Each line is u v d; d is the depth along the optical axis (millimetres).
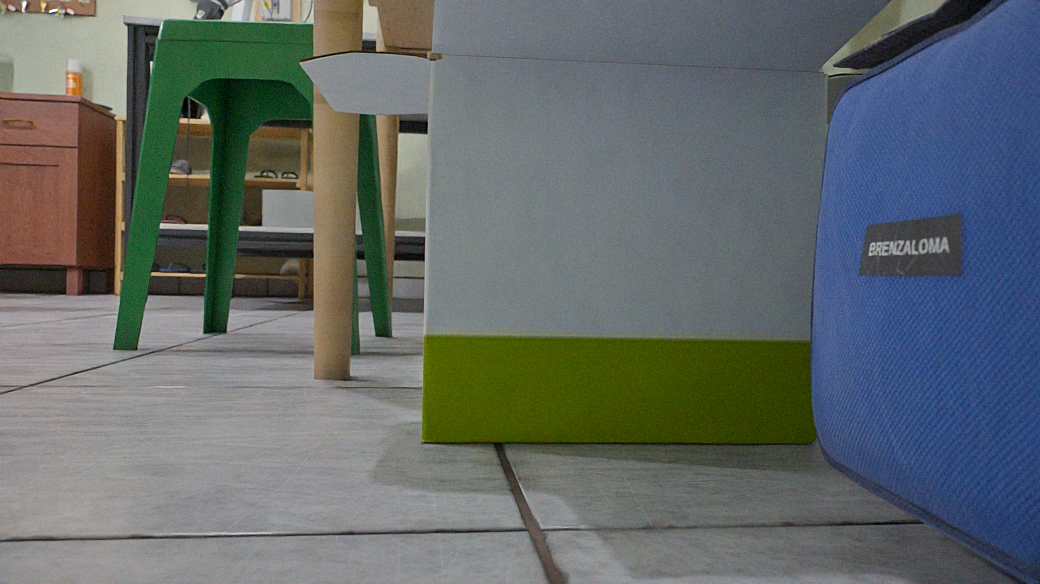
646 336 478
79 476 377
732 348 481
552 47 456
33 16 3362
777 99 482
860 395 260
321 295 739
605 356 476
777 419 486
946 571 275
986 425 197
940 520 226
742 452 464
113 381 700
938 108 221
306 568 264
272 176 3501
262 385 695
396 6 1376
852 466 282
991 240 196
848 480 402
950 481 212
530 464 422
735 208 480
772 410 485
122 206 3142
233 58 1005
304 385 701
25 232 2944
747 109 481
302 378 748
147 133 996
